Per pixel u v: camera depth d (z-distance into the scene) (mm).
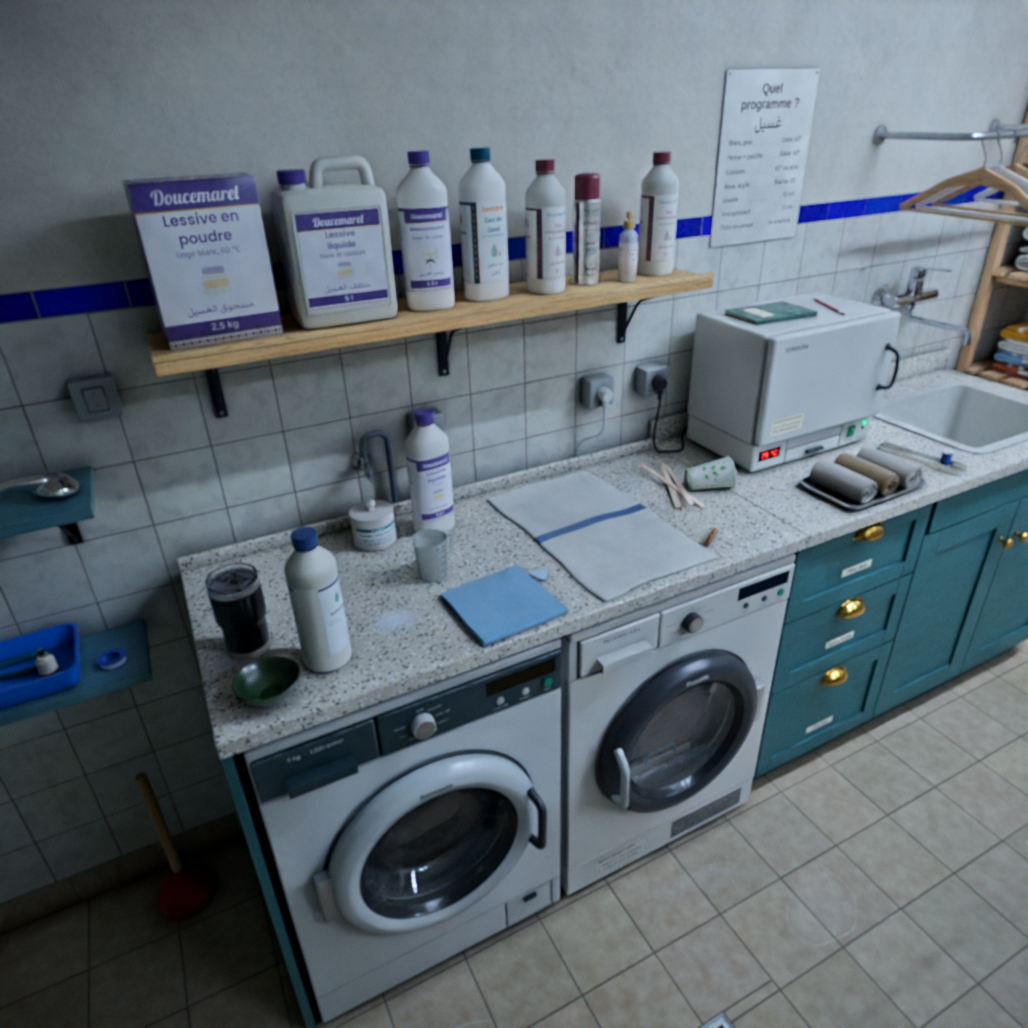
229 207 1238
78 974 1719
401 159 1472
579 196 1563
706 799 1950
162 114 1262
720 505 1766
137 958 1747
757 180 1890
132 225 1310
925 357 2513
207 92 1278
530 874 1716
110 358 1383
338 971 1539
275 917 1395
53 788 1706
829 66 1849
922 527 1885
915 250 2286
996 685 2467
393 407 1694
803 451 1952
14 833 1709
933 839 1966
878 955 1705
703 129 1760
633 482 1885
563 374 1873
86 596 1553
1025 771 2153
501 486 1870
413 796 1351
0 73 1145
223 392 1504
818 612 1828
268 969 1716
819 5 1762
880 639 2038
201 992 1675
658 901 1835
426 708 1327
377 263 1366
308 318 1357
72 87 1192
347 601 1464
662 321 1947
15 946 1781
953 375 2525
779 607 1722
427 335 1657
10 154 1192
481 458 1866
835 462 1847
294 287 1335
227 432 1542
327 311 1365
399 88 1415
